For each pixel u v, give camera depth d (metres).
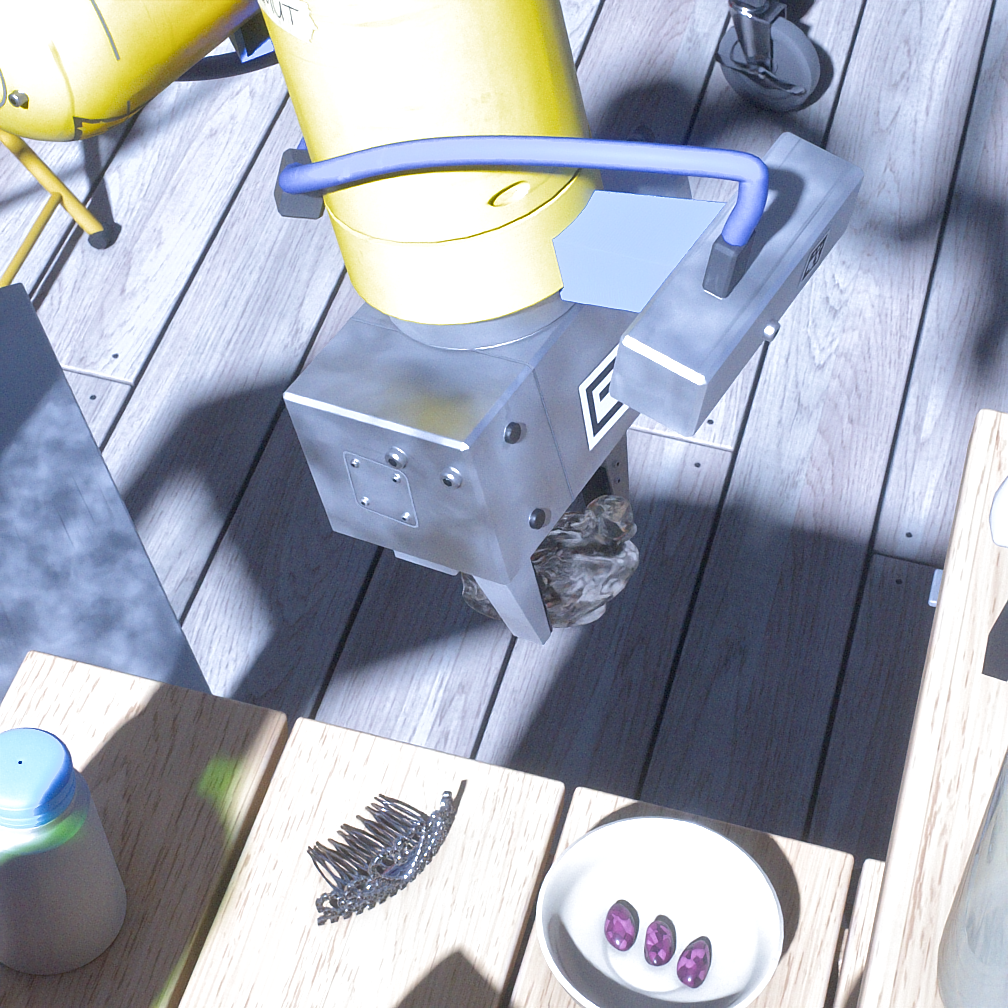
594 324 0.665
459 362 0.649
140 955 0.965
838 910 0.990
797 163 0.623
